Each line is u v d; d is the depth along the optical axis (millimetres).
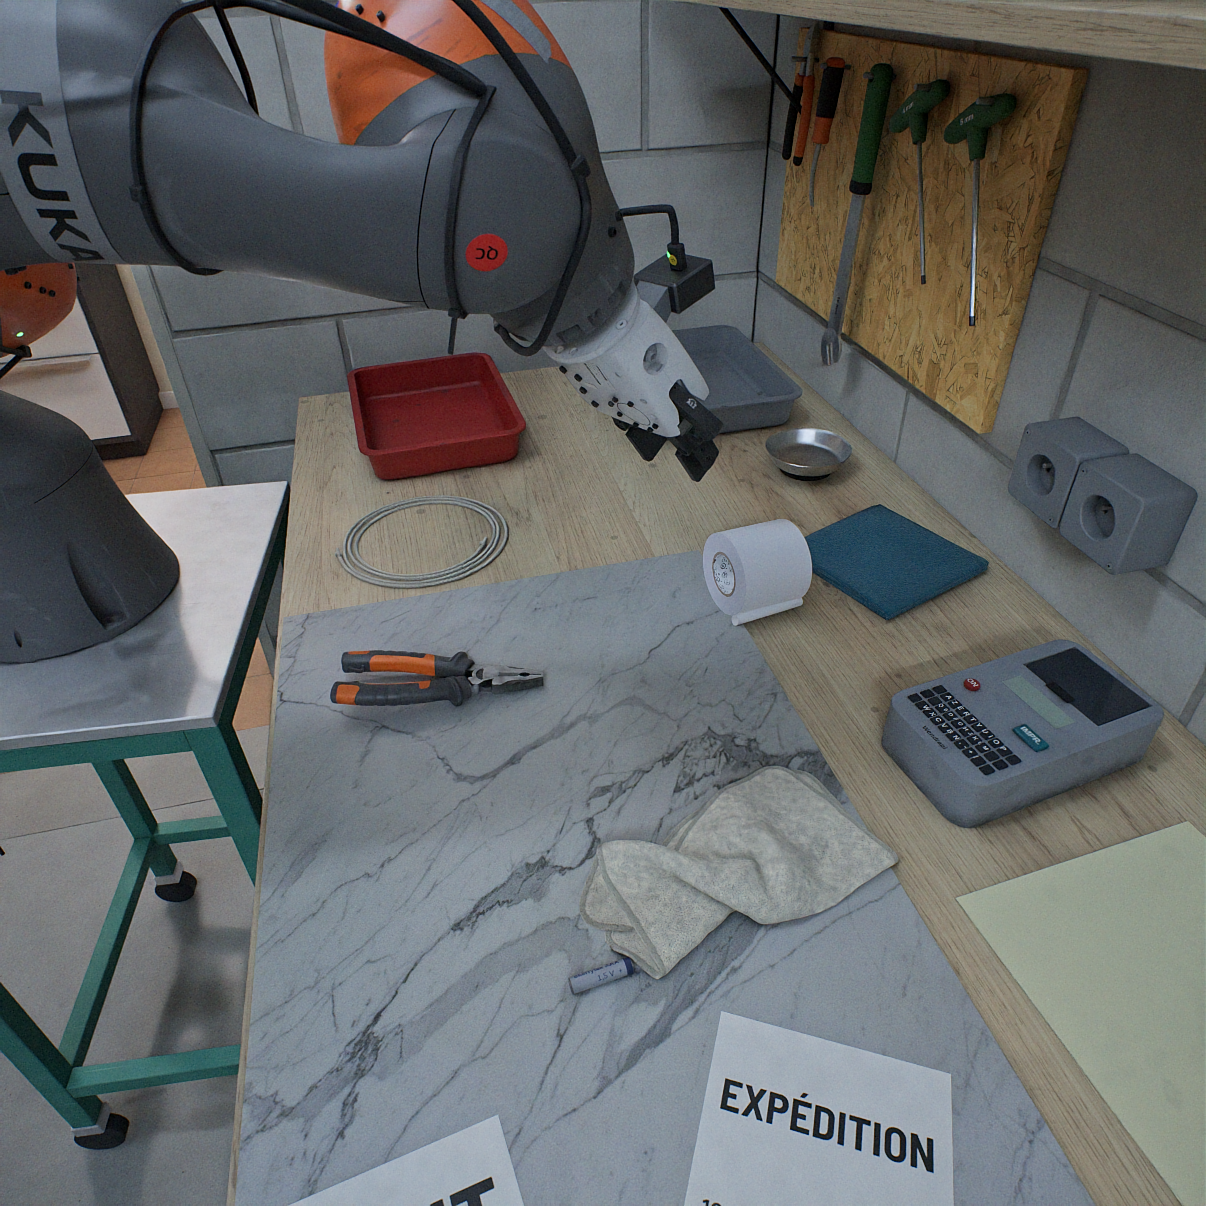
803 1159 485
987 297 885
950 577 907
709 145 1335
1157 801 683
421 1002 565
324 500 1096
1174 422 710
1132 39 439
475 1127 503
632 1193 475
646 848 625
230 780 883
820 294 1231
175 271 1257
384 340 1387
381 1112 512
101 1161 1307
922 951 584
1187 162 661
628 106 1274
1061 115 752
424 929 607
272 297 1309
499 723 767
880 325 1091
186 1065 1217
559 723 765
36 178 391
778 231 1366
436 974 580
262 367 1365
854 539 971
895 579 913
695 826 662
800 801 683
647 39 1231
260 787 1889
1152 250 703
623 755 733
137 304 3262
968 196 888
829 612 886
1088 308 782
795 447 1151
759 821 649
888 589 898
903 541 966
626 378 576
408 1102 516
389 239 408
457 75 379
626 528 1024
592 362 579
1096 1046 533
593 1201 473
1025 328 862
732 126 1324
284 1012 562
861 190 1028
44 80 373
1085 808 679
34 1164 1306
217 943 1592
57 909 1658
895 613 871
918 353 1020
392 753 742
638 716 769
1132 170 710
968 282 910
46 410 897
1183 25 411
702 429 615
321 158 387
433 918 614
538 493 1096
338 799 703
